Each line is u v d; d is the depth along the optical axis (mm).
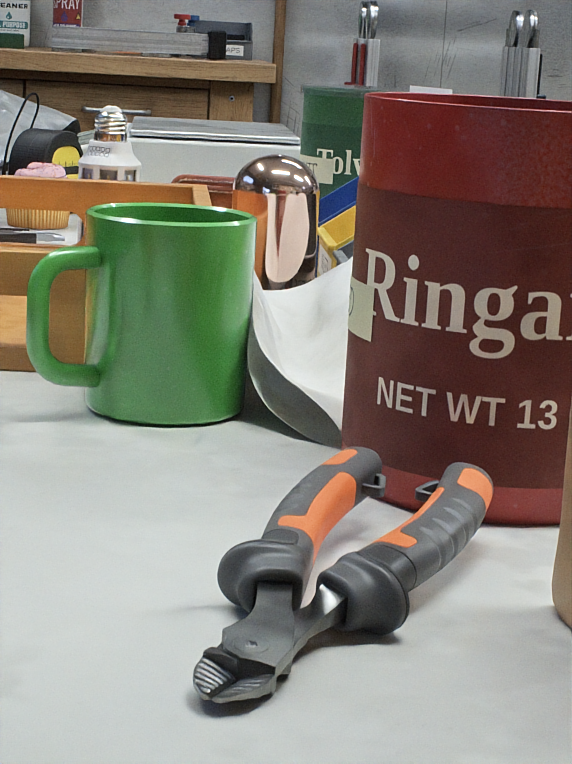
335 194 1310
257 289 774
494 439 607
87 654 467
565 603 509
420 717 437
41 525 584
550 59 3686
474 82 3685
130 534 579
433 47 3660
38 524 585
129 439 712
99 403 746
